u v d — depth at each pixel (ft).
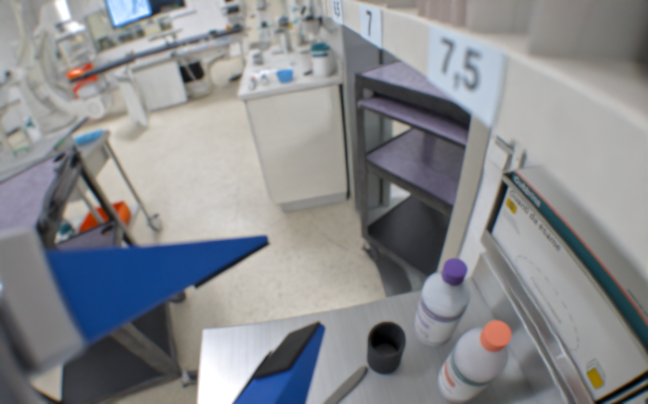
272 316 4.974
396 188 7.230
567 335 0.796
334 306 5.011
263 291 5.392
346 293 5.185
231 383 1.487
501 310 1.513
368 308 1.782
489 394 1.270
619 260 0.650
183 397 3.920
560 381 1.039
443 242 4.990
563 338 0.815
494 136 1.407
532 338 1.237
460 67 0.220
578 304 0.748
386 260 5.629
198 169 8.967
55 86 13.332
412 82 3.254
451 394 1.224
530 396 1.206
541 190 0.920
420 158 4.265
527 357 1.273
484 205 1.664
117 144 11.584
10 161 3.916
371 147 5.766
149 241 6.714
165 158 9.850
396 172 4.066
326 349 1.608
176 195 8.046
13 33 13.171
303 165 6.201
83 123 15.096
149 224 6.630
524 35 0.201
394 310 1.748
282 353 0.354
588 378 0.683
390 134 5.580
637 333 0.519
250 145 9.713
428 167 4.078
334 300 5.103
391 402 1.335
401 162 4.235
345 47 4.503
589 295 0.702
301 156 6.060
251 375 1.494
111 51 18.336
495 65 0.177
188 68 13.932
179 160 9.587
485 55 0.184
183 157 9.709
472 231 1.854
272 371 0.316
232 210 7.271
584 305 0.722
